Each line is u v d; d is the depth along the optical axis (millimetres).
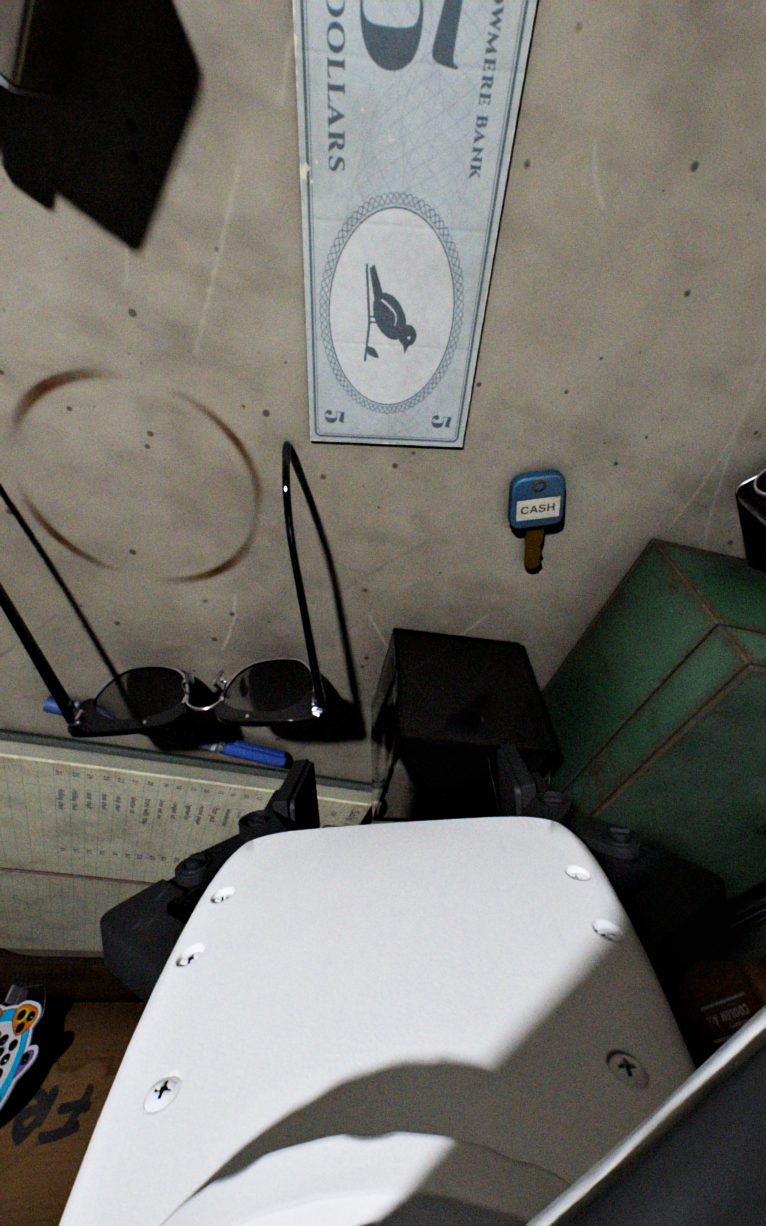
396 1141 56
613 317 202
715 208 182
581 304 198
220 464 233
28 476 234
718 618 220
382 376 210
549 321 201
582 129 167
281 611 291
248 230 180
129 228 178
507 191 176
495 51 155
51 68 146
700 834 283
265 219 178
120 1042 709
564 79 160
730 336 208
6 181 170
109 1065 691
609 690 273
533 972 92
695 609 228
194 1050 85
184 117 162
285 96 160
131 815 395
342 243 182
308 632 251
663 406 225
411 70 157
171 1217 58
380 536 261
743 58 160
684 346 210
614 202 179
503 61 156
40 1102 656
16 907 496
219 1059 82
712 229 186
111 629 294
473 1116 70
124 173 170
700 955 129
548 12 152
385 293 192
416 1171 54
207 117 162
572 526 262
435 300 194
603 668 282
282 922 110
